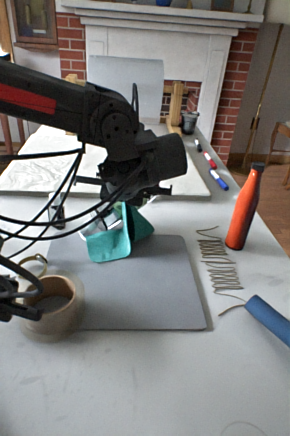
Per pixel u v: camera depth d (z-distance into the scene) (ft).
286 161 10.414
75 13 6.513
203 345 1.533
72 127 1.137
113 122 1.123
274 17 7.001
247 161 10.345
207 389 1.347
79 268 1.921
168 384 1.354
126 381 1.353
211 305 1.758
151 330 1.587
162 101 8.922
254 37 7.312
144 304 1.711
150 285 1.839
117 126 1.180
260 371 1.436
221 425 1.229
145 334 1.564
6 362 1.388
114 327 1.569
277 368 1.455
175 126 4.381
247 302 1.646
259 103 8.493
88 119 1.143
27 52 8.255
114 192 1.183
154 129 4.607
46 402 1.256
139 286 1.825
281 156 10.306
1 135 9.489
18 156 1.091
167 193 1.672
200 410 1.271
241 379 1.397
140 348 1.495
